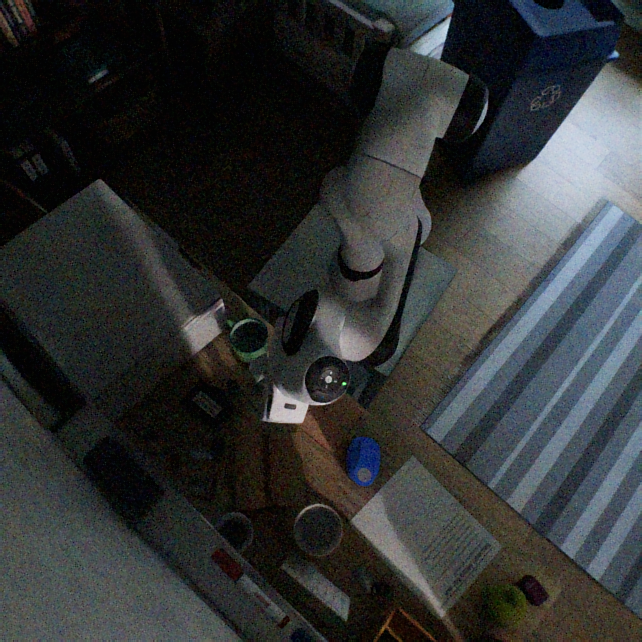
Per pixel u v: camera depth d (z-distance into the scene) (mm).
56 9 1732
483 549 1159
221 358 1284
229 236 2331
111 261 1144
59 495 547
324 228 1478
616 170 2657
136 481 719
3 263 1123
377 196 726
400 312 821
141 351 1071
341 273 1324
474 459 2025
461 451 2033
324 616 1049
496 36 1912
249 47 2523
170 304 1116
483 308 2289
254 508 1108
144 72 2334
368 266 1249
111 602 415
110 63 2019
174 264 1153
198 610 621
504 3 1837
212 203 2391
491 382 2152
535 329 2262
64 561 406
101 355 1062
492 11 1891
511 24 1830
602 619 1835
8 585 299
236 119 2590
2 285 1103
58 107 1972
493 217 2480
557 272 2382
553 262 2408
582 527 1955
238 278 2254
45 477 558
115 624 383
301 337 775
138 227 1182
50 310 1090
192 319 1127
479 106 767
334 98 2528
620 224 2517
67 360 1052
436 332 2227
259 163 2498
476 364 2178
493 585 1132
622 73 2960
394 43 2132
